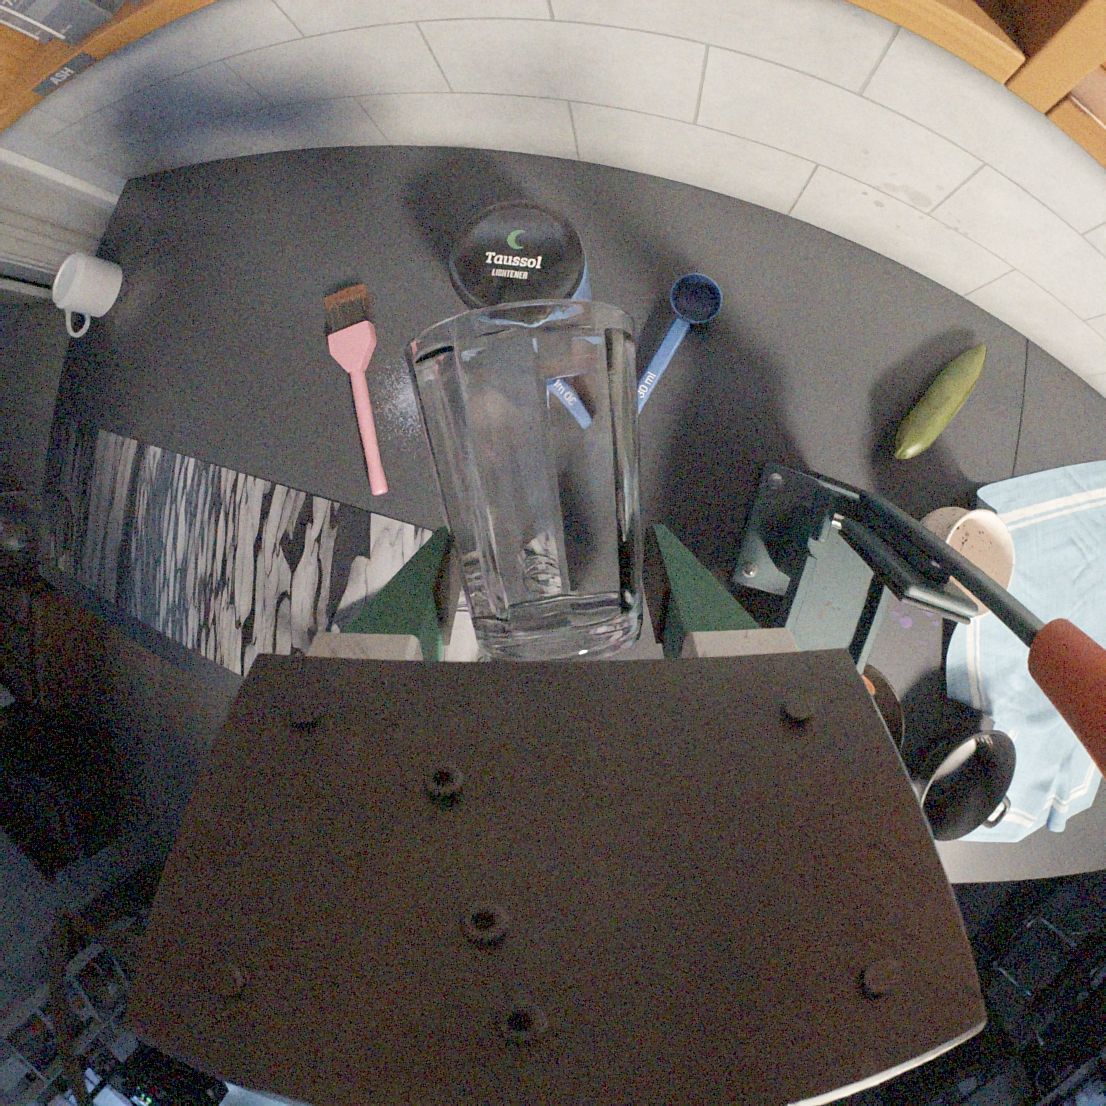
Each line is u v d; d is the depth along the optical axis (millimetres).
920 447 382
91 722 1766
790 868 64
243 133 400
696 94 276
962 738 392
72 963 1188
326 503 490
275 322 478
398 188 446
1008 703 421
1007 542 345
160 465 514
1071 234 199
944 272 366
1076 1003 1156
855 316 410
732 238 416
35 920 1555
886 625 440
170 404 505
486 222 352
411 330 462
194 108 327
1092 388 369
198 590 524
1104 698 88
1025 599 413
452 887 64
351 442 482
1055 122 66
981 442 405
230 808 71
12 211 695
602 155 402
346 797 76
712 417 440
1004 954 1181
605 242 432
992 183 214
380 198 449
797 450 434
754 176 361
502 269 355
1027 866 440
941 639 433
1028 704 413
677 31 212
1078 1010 738
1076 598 401
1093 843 419
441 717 90
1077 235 194
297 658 101
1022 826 426
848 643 343
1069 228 195
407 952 55
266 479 498
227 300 482
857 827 68
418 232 450
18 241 779
